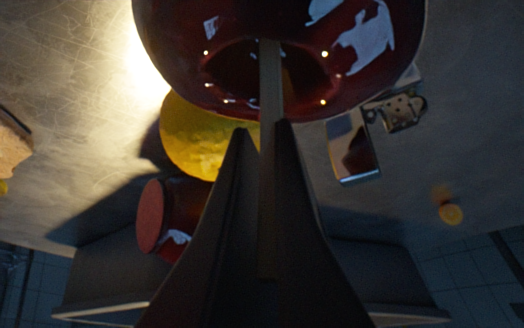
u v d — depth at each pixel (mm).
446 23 198
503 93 245
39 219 433
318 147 290
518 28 199
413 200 389
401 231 476
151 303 54
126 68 227
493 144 300
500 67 225
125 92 243
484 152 311
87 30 207
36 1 194
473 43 209
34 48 218
